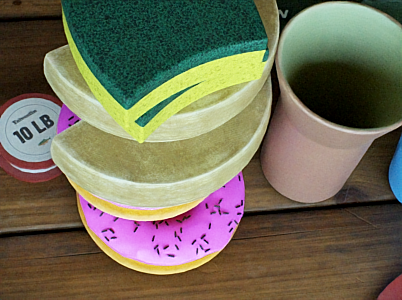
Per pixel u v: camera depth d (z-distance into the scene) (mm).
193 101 529
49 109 638
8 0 698
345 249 643
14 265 605
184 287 614
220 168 542
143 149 542
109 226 592
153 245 589
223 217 604
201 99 531
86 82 529
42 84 669
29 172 633
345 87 628
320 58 608
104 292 605
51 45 685
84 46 475
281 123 599
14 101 637
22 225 618
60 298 599
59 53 536
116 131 537
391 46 588
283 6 651
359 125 635
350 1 584
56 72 533
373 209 660
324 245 642
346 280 632
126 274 613
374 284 634
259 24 492
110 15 485
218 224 602
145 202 544
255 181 657
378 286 634
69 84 529
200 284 617
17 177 631
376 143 685
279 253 635
